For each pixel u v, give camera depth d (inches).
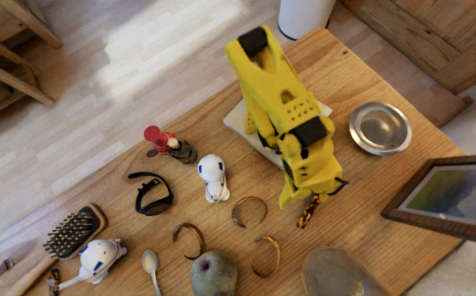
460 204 11.75
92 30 69.90
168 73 62.44
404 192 15.30
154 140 14.67
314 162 10.53
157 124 57.79
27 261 16.60
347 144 17.29
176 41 65.72
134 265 15.90
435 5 46.03
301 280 14.75
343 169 16.73
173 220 16.63
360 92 18.55
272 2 67.24
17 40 67.35
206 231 16.19
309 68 19.66
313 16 53.98
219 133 18.48
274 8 66.46
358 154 16.98
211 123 18.82
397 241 14.98
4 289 16.13
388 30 57.20
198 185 17.28
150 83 61.91
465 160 13.55
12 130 60.96
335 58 19.75
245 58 10.15
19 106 63.25
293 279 14.81
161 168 17.96
